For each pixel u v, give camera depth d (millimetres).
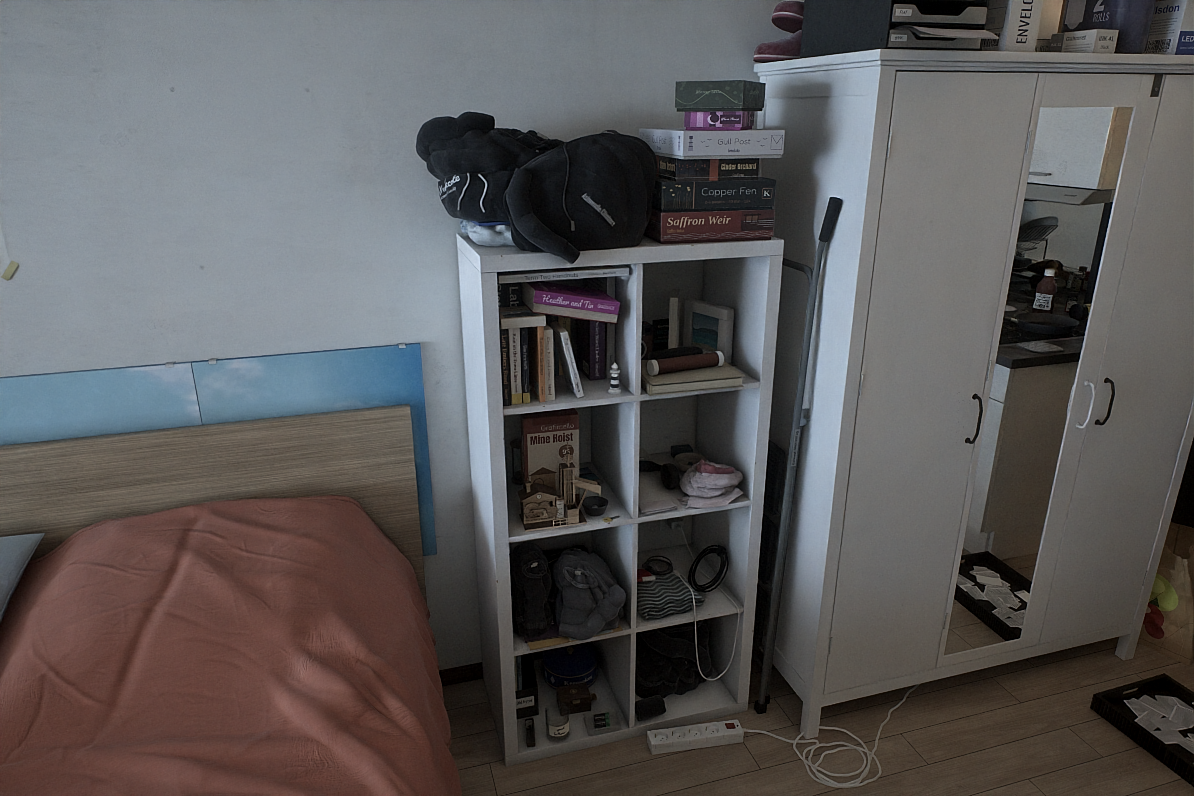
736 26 2176
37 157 1810
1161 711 2436
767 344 2060
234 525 1982
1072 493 2348
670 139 1880
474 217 1866
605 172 1794
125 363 2003
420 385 2224
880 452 2083
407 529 2319
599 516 2129
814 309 2048
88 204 1869
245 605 1757
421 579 2385
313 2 1869
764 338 2052
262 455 2126
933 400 2078
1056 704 2490
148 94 1833
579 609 2165
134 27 1784
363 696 1608
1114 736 2362
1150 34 1989
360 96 1962
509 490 2278
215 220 1958
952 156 1857
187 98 1858
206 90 1864
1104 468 2352
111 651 1666
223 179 1934
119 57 1794
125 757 1490
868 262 1882
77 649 1656
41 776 1467
